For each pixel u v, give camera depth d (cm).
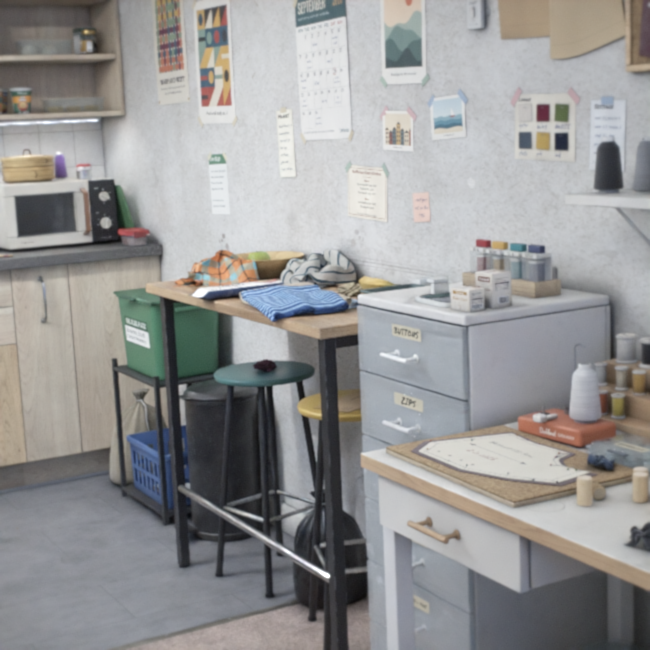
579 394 227.4
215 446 399.2
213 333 428.0
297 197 378.8
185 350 423.7
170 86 454.2
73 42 513.1
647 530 169.9
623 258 256.7
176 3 440.4
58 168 498.6
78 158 521.5
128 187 505.7
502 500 195.3
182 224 460.7
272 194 393.2
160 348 419.3
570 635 265.4
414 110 317.4
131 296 429.9
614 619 260.9
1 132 504.0
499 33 283.4
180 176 456.8
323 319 289.9
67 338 469.5
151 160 480.0
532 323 249.3
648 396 238.2
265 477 353.3
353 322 283.8
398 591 229.4
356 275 353.3
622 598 259.0
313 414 307.5
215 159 427.7
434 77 307.9
